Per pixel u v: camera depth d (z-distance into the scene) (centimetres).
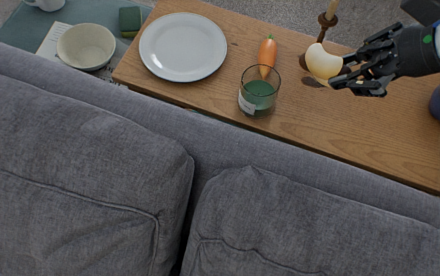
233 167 69.1
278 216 64.5
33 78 83.0
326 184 75.4
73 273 71.9
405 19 187.6
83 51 121.9
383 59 61.1
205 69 91.7
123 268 71.8
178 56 94.1
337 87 68.2
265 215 64.0
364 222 64.1
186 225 99.7
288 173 76.1
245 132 80.7
